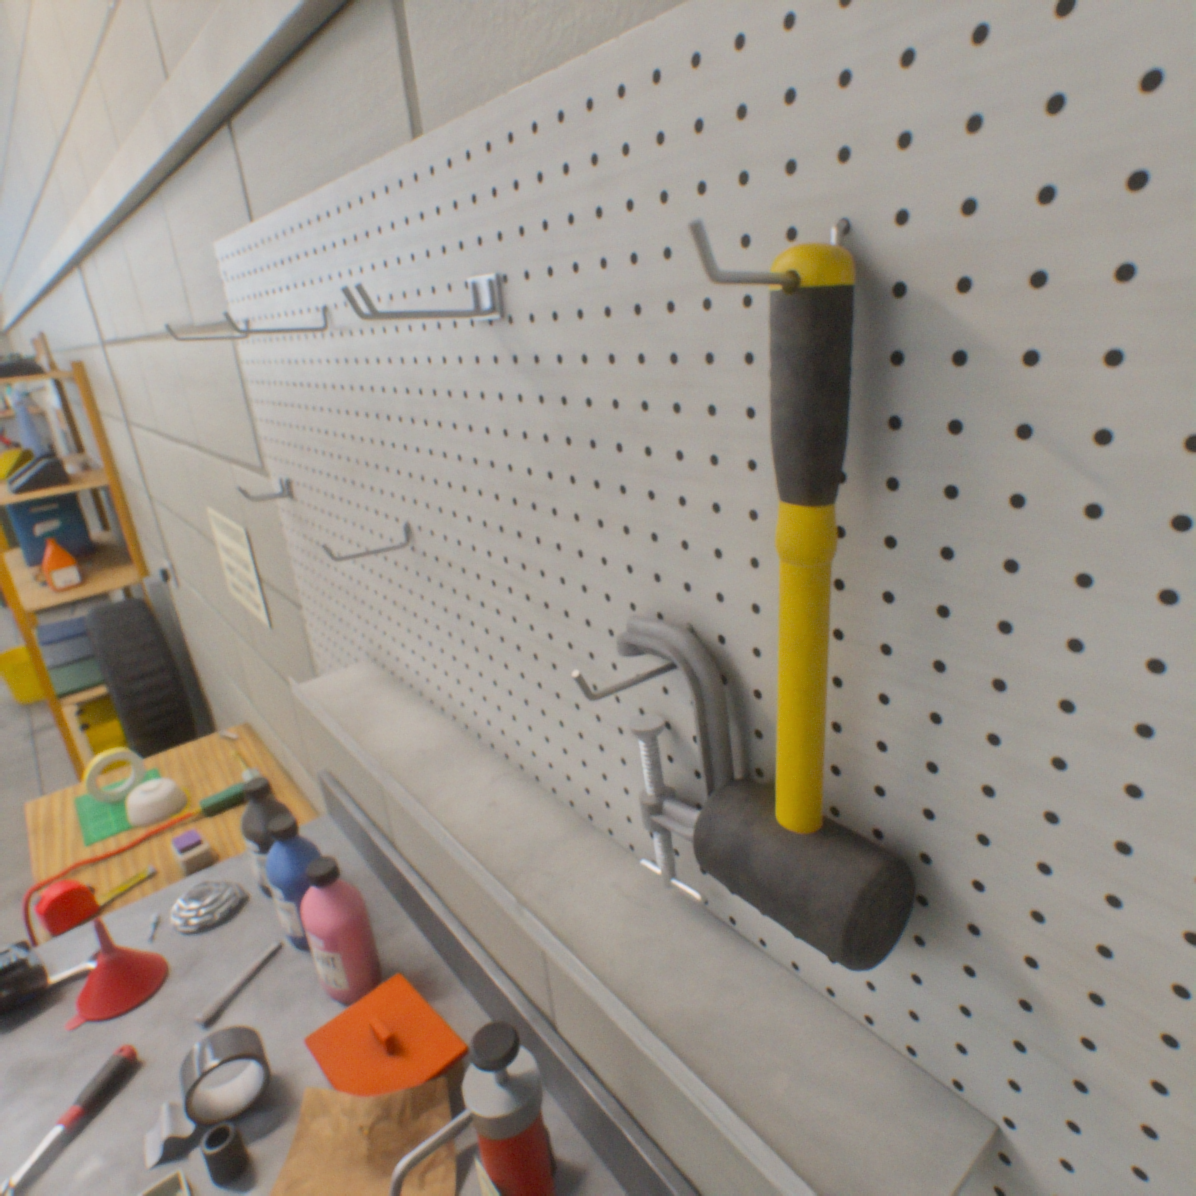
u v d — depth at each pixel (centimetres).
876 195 28.5
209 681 248.2
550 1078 88.4
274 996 107.4
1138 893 28.3
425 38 52.6
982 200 25.7
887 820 36.8
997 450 27.7
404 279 59.6
